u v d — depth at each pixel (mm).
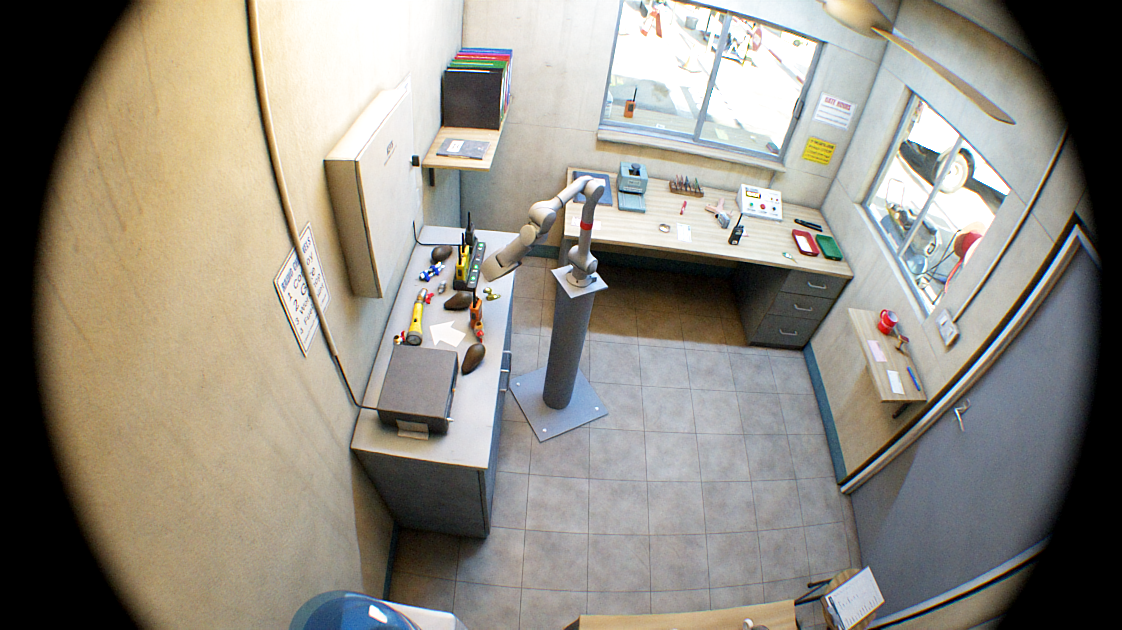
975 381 1547
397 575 1902
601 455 2479
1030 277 1187
